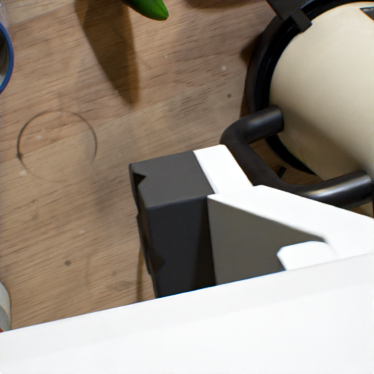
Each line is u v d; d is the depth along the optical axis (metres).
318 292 0.061
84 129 0.663
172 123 0.679
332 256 0.079
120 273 0.737
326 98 0.564
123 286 0.744
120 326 0.061
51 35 0.621
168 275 0.101
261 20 0.655
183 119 0.680
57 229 0.701
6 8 0.604
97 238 0.714
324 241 0.083
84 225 0.705
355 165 0.524
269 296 0.062
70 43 0.627
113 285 0.741
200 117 0.682
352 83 0.545
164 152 0.690
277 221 0.088
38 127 0.653
